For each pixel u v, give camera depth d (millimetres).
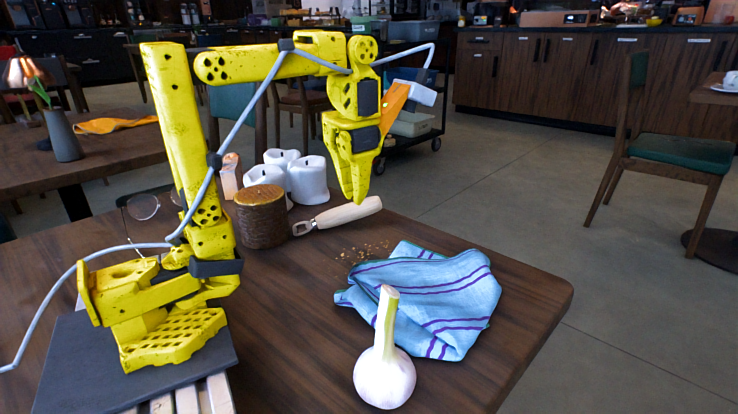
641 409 1151
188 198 313
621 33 3192
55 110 916
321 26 5549
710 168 1663
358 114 372
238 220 574
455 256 540
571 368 1283
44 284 518
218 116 1600
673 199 2376
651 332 1418
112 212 705
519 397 1191
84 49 6520
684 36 2942
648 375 1255
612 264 1793
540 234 2043
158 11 7514
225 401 308
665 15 3279
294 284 504
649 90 3192
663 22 3307
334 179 2788
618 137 1856
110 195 2622
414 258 532
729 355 1322
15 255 584
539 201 2393
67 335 369
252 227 565
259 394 360
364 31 2654
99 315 317
